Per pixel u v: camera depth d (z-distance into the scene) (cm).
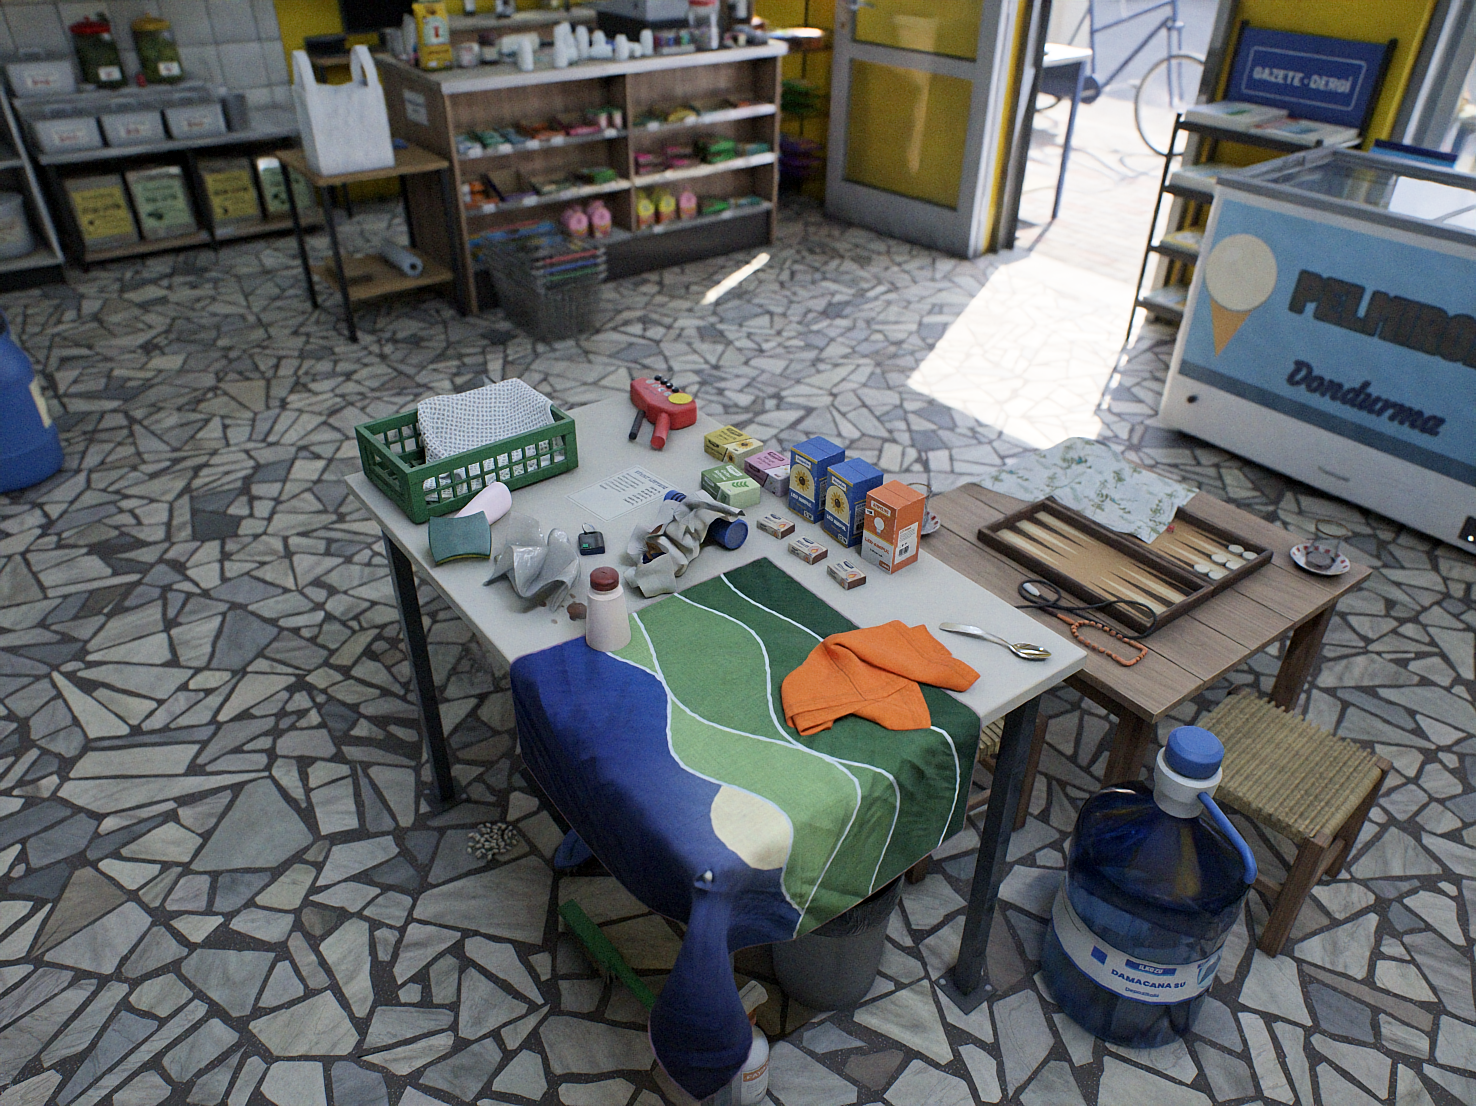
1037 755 207.9
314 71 540.7
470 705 248.3
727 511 163.8
